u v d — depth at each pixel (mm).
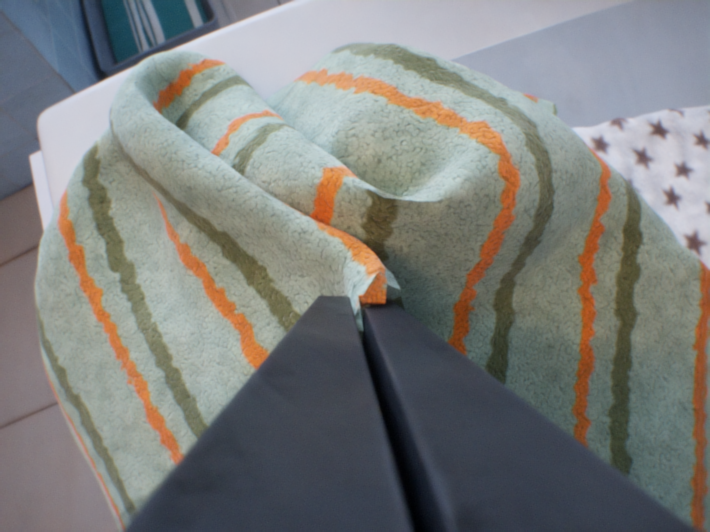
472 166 107
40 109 984
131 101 130
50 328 152
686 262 143
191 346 135
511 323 143
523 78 176
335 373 55
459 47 182
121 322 146
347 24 185
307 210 116
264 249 121
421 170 122
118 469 143
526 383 145
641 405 144
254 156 124
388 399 56
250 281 126
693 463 139
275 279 122
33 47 846
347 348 65
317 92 146
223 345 128
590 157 130
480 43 182
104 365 147
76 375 150
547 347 144
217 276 131
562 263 143
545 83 176
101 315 148
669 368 146
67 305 150
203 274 133
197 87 156
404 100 124
